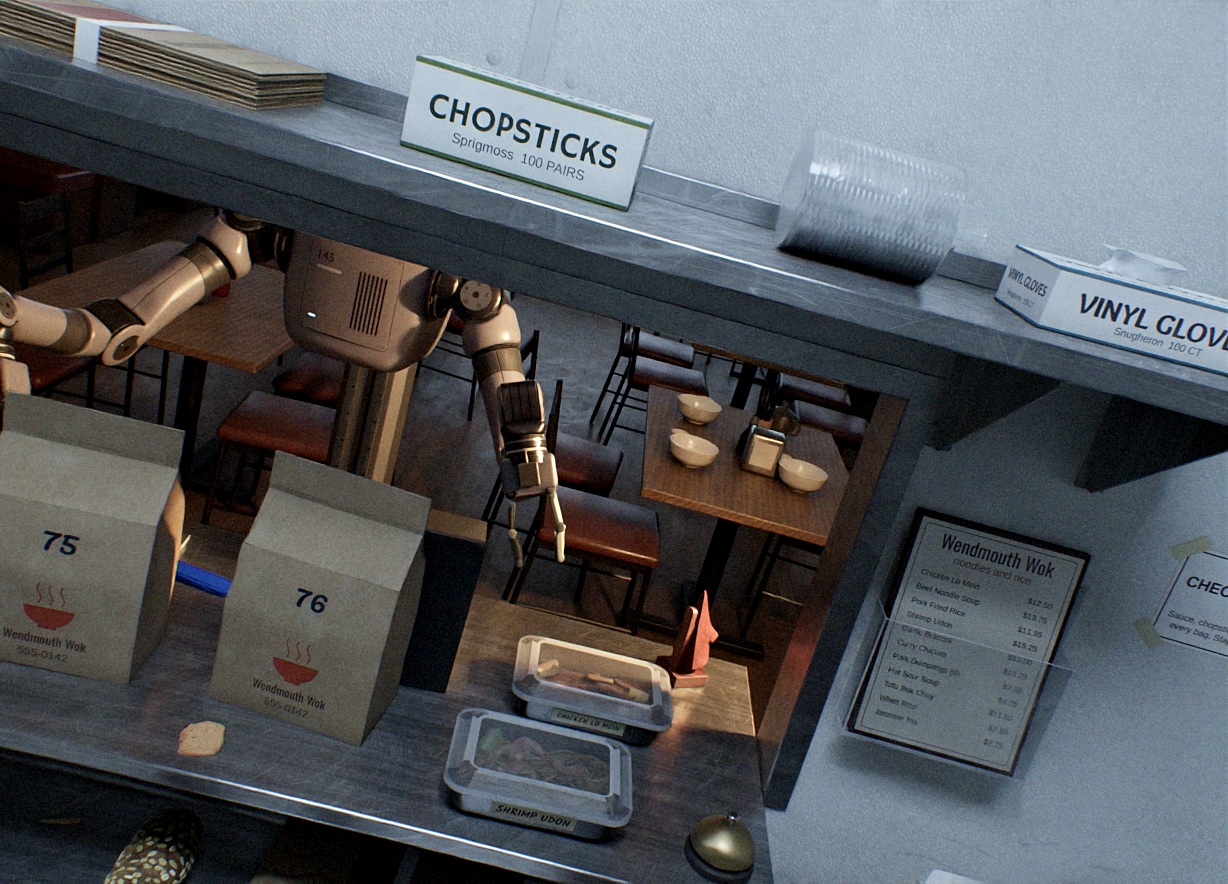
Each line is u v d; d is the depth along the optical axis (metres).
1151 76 1.244
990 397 1.243
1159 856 1.550
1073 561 1.409
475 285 2.035
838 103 1.265
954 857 1.567
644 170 1.285
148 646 1.442
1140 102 1.253
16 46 1.008
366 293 2.058
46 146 1.315
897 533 1.423
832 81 1.258
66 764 1.540
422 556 1.420
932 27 1.237
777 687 1.617
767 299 1.034
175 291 2.005
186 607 1.581
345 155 1.011
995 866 1.568
